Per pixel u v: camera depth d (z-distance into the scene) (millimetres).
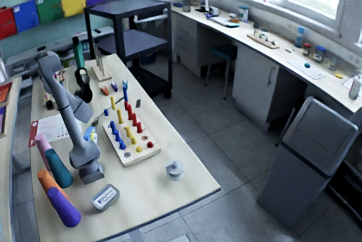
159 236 1408
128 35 2326
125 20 2665
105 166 919
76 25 2606
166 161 945
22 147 1991
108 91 1349
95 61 1686
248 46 1840
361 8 1232
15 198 1536
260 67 1852
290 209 1300
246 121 2294
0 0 1842
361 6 1224
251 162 1889
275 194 1378
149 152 945
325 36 1659
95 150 823
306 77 1432
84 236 678
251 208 1556
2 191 711
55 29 2485
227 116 2354
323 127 1040
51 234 666
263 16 2203
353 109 1161
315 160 1033
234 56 2322
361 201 1334
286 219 1361
